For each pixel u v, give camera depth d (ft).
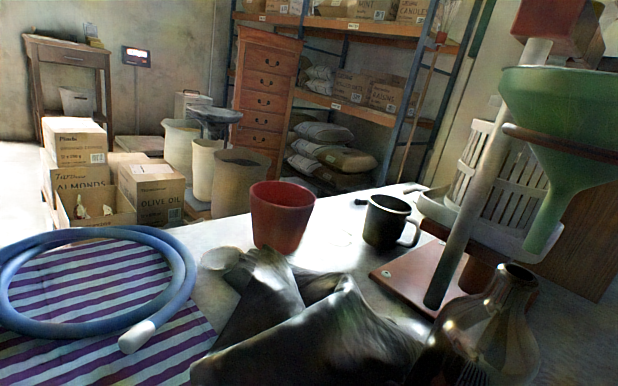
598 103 0.496
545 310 1.716
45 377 0.884
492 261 1.305
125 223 5.102
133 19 10.191
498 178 1.337
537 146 0.662
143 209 5.685
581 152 0.549
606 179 0.618
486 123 1.362
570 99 0.522
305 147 10.299
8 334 0.982
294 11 10.258
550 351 1.420
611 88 0.482
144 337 1.008
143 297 1.227
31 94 9.231
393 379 0.964
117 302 1.180
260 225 1.602
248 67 7.456
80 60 8.625
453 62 8.696
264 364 0.889
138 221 5.709
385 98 8.146
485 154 1.213
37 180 7.454
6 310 1.002
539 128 0.619
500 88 0.676
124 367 0.957
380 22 7.617
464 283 1.647
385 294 1.561
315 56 12.270
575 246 1.918
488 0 3.490
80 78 9.857
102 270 1.313
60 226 5.337
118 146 10.636
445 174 4.069
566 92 0.523
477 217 1.289
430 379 0.866
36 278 1.202
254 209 1.593
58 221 5.564
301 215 1.576
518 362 0.741
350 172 9.647
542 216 0.719
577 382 1.282
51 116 8.978
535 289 0.749
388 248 1.973
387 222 1.885
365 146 11.126
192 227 1.769
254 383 0.889
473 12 8.045
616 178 0.614
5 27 8.372
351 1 8.602
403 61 9.727
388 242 1.948
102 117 9.930
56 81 9.497
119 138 10.570
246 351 0.888
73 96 9.073
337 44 11.443
